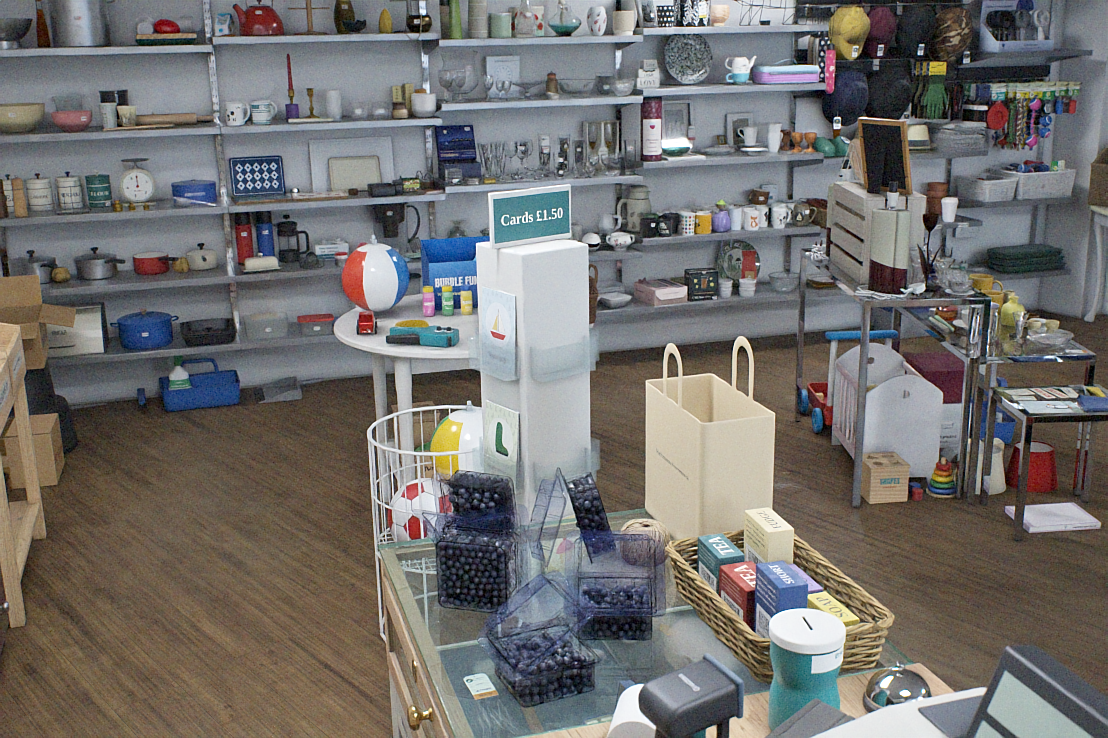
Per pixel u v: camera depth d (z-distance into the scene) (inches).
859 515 173.76
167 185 225.96
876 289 172.25
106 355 216.91
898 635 140.07
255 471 195.03
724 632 64.85
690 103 250.93
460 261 170.80
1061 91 265.39
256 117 215.00
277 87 227.22
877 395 180.67
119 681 133.18
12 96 214.42
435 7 231.94
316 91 229.48
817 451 199.50
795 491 182.93
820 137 253.65
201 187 219.18
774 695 56.87
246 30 213.72
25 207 207.78
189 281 217.79
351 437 210.22
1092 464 175.01
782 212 249.89
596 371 246.92
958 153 257.87
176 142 224.47
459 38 223.99
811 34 247.93
